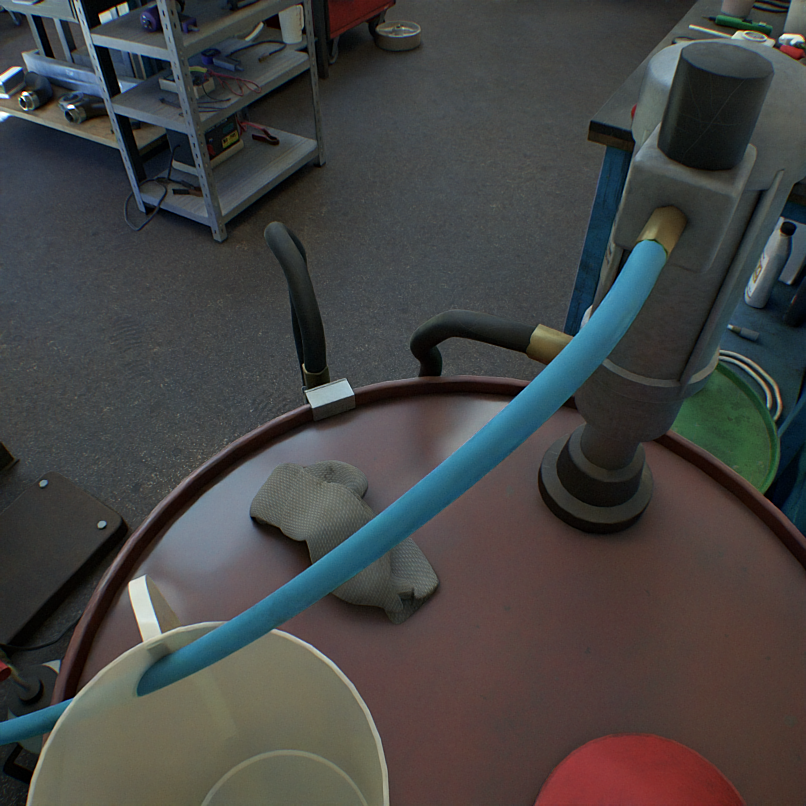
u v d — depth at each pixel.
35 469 1.771
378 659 0.455
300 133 2.944
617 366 0.394
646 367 0.382
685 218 0.234
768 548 0.503
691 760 0.393
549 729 0.423
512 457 0.564
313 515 0.479
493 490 0.543
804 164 0.281
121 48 1.984
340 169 2.733
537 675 0.446
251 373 1.989
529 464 0.559
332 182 2.668
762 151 0.269
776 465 1.019
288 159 2.602
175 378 1.981
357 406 0.603
